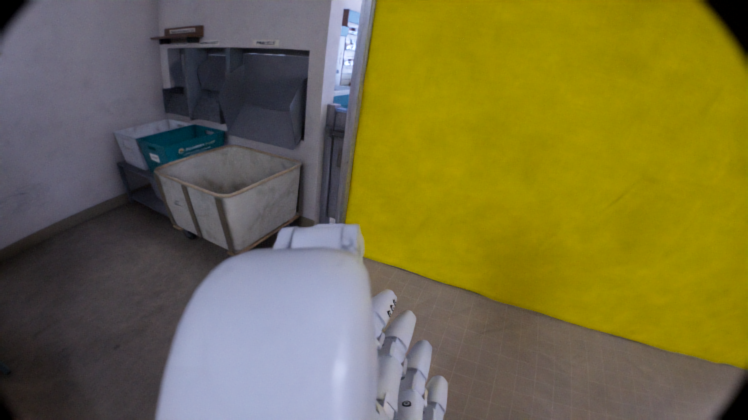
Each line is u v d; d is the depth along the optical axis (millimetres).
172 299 1439
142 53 1762
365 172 693
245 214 1518
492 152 553
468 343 616
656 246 499
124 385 978
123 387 969
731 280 442
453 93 524
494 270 700
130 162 1934
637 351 598
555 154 507
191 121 2120
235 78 1770
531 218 591
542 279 656
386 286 752
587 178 499
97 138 1767
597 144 461
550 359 583
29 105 1248
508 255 661
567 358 586
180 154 1725
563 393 505
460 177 609
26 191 1427
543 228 588
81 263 1528
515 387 521
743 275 422
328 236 52
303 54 1573
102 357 1060
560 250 600
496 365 567
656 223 479
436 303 716
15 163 1303
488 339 628
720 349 517
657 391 488
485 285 735
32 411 724
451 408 478
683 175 414
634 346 613
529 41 420
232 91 1801
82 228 1816
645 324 595
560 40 399
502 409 477
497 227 638
